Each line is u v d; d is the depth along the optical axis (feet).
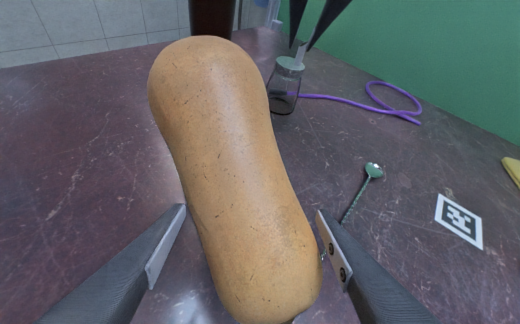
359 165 1.220
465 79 1.820
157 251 0.219
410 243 0.941
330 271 0.787
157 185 0.871
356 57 2.232
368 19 2.012
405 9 1.825
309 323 0.666
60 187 0.784
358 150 1.312
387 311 0.172
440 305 0.788
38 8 3.119
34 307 0.562
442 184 1.264
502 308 0.831
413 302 0.180
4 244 0.637
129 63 1.420
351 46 2.209
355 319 0.700
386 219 1.002
